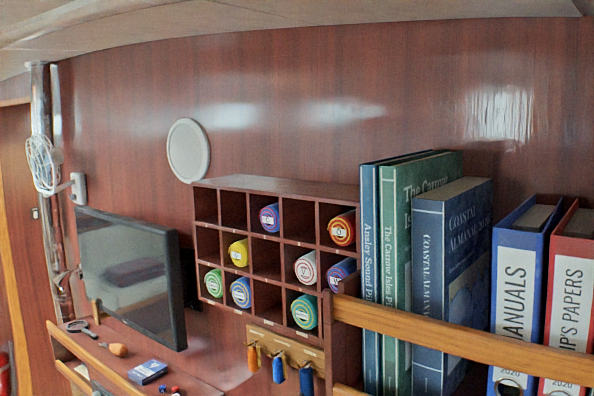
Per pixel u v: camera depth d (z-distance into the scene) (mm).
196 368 1147
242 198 871
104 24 797
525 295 447
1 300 2236
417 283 532
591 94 574
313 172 849
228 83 953
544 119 610
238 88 937
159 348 1241
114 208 1286
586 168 587
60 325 1388
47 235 1441
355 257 726
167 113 1085
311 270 729
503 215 657
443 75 684
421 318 478
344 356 558
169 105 1077
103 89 1252
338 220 687
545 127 611
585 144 585
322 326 721
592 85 572
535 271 439
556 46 591
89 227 1202
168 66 1063
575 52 578
